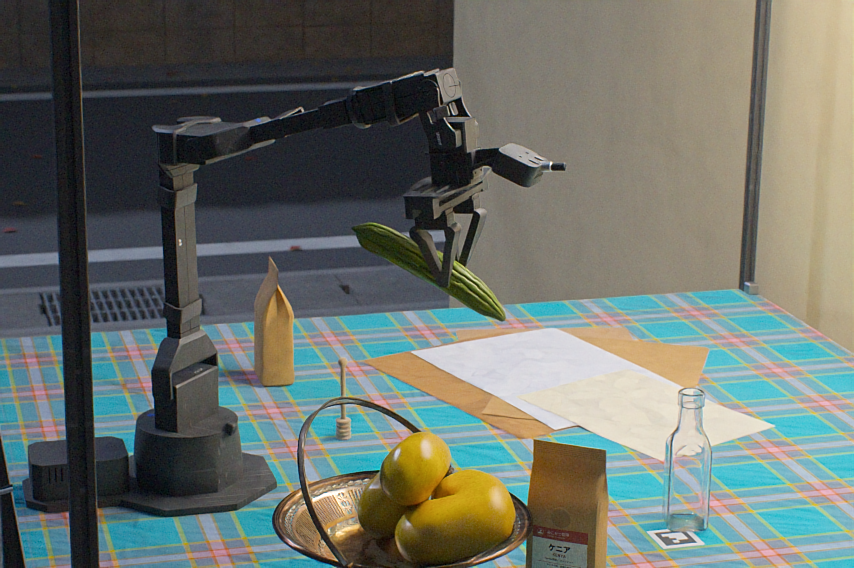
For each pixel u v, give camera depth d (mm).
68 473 1442
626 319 3028
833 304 3053
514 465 2408
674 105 3624
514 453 2449
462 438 2499
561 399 2636
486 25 4730
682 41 3568
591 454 1993
